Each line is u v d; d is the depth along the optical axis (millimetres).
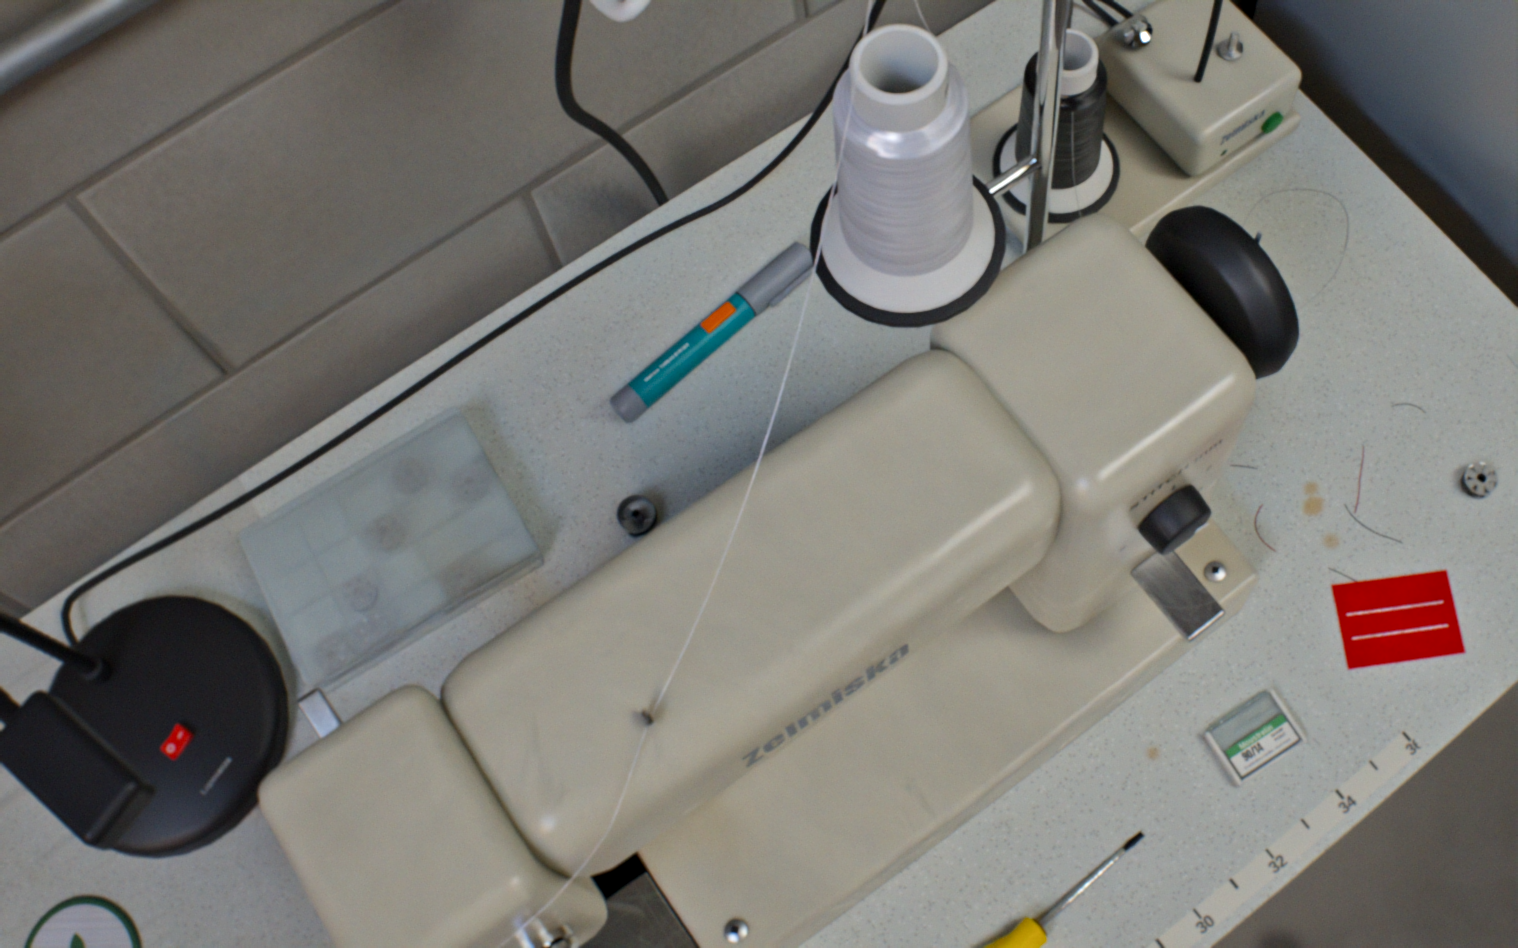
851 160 553
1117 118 998
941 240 594
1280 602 871
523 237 963
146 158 709
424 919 531
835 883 742
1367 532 889
